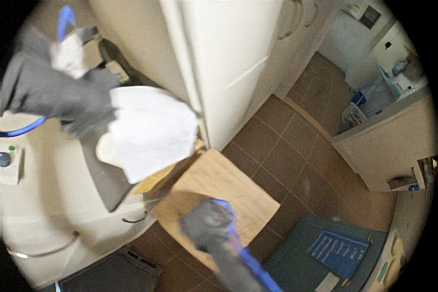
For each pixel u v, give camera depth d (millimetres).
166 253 927
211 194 388
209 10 105
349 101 1377
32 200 67
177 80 245
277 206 360
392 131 371
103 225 247
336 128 1226
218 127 532
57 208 114
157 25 118
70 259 148
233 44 208
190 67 196
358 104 1240
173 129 275
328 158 1115
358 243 244
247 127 1283
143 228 766
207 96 284
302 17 312
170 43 143
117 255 744
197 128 479
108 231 295
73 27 51
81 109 87
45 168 130
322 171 1078
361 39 782
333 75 1592
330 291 190
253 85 524
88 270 391
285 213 992
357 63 1107
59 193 139
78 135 116
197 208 224
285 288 416
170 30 117
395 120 312
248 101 661
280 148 1194
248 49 262
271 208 360
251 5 136
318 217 702
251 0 125
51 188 124
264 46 309
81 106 85
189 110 312
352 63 1315
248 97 603
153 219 829
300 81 1496
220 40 168
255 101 785
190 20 104
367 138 665
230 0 109
